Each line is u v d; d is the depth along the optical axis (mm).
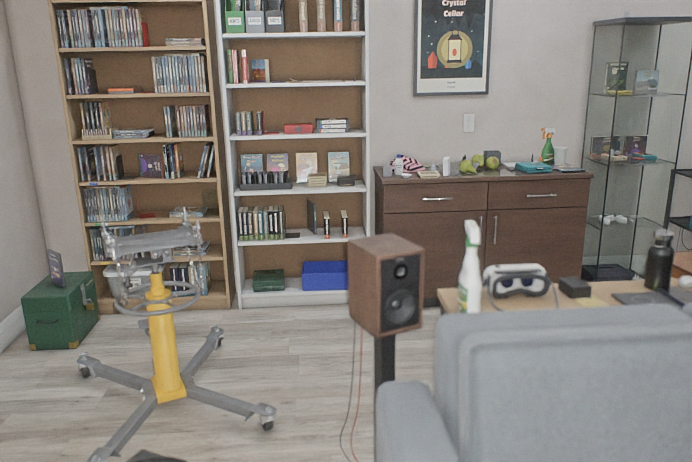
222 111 3462
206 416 2446
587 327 1349
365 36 3117
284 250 3701
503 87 3540
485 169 3395
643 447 1280
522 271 1764
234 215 3338
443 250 3328
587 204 3311
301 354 2950
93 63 3309
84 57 3297
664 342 1288
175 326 3291
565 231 3348
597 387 1254
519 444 1257
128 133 3218
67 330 3017
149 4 3133
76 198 3545
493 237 3327
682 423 1285
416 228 3279
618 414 1271
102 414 2473
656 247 1800
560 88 3566
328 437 2295
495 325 1422
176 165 3267
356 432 2323
